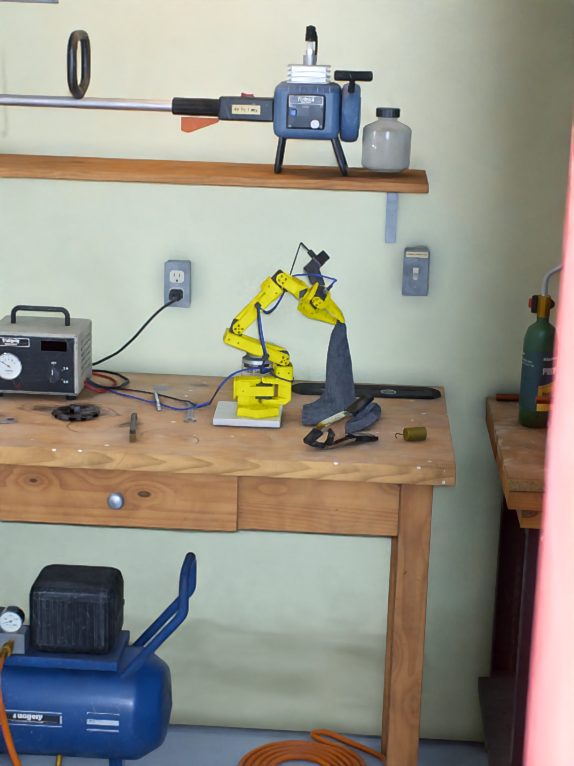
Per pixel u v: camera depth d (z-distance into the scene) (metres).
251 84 3.351
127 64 3.358
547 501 0.206
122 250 3.464
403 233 3.413
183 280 3.425
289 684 3.709
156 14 3.327
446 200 3.389
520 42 3.293
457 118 3.342
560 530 0.200
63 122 3.399
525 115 3.331
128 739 3.272
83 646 3.270
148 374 3.514
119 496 2.947
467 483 3.552
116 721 3.262
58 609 3.249
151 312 3.496
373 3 3.292
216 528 2.981
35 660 3.280
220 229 3.437
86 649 3.274
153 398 3.311
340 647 3.676
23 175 3.147
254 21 3.317
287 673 3.702
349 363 3.142
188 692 3.732
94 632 3.257
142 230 3.449
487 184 3.374
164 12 3.324
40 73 3.375
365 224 3.414
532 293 3.429
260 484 2.974
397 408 3.293
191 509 2.975
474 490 3.555
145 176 3.131
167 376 3.501
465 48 3.303
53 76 3.375
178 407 3.247
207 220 3.434
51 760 3.564
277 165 3.171
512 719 3.098
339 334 3.139
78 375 3.254
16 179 3.438
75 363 3.242
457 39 3.300
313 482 2.966
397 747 3.091
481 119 3.339
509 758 3.123
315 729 3.735
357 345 3.485
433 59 3.313
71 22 3.342
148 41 3.342
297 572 3.635
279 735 3.715
